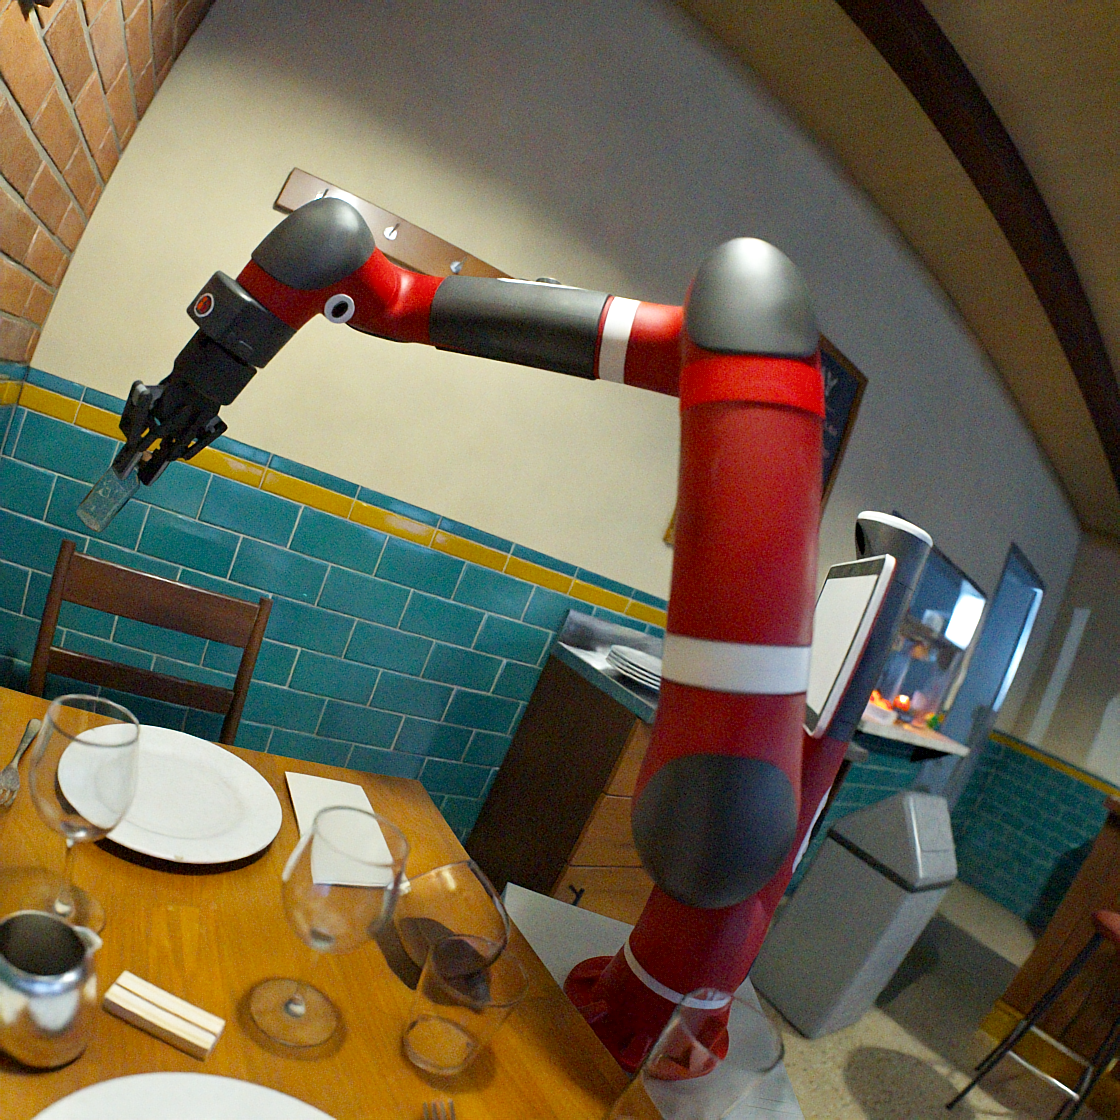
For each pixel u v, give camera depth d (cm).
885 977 166.2
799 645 39.7
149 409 59.1
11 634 112.5
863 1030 167.6
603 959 71.1
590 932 78.1
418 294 67.0
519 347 64.0
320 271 55.2
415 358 135.5
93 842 49.7
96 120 76.1
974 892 342.7
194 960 42.5
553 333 61.6
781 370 40.5
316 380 128.0
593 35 130.3
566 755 150.7
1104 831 166.5
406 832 76.8
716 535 40.9
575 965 69.7
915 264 200.3
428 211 127.8
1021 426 266.9
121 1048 31.3
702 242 158.3
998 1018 171.5
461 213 130.9
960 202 159.9
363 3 107.9
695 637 41.3
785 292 41.5
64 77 56.9
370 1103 35.6
